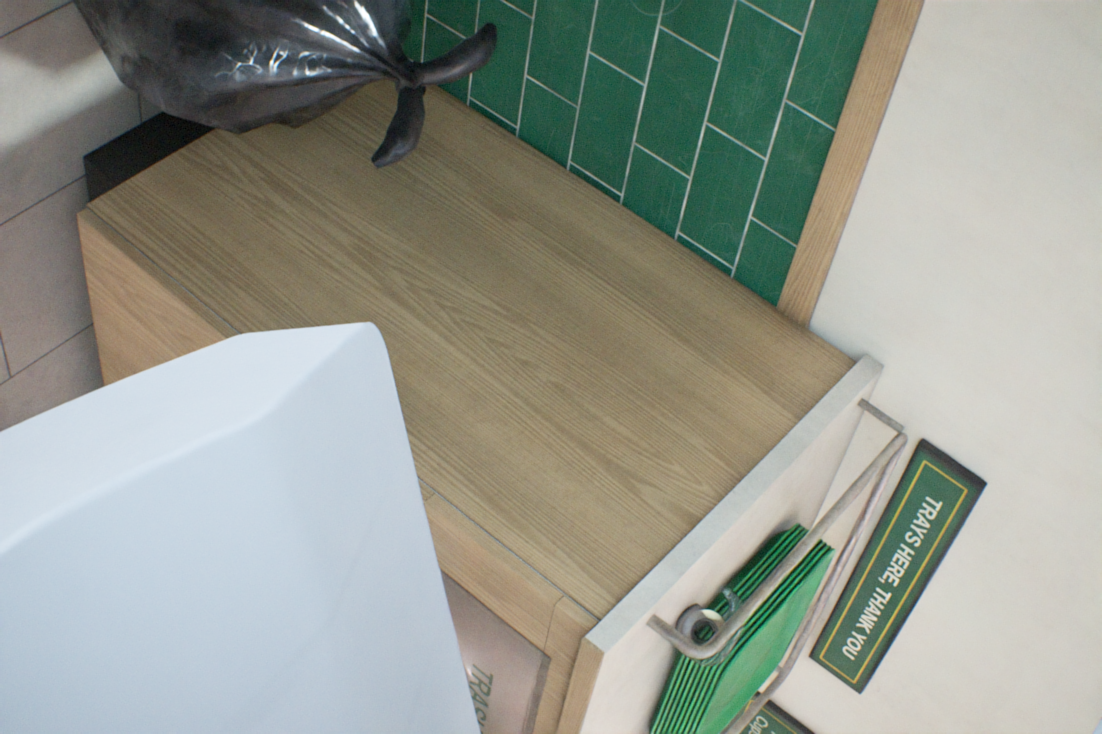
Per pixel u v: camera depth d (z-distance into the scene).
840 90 1.689
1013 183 1.603
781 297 1.932
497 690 1.839
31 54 1.791
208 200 1.950
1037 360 1.717
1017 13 1.479
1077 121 1.501
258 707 0.093
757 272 1.951
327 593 0.100
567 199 2.043
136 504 0.082
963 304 1.750
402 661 0.115
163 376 0.104
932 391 1.863
